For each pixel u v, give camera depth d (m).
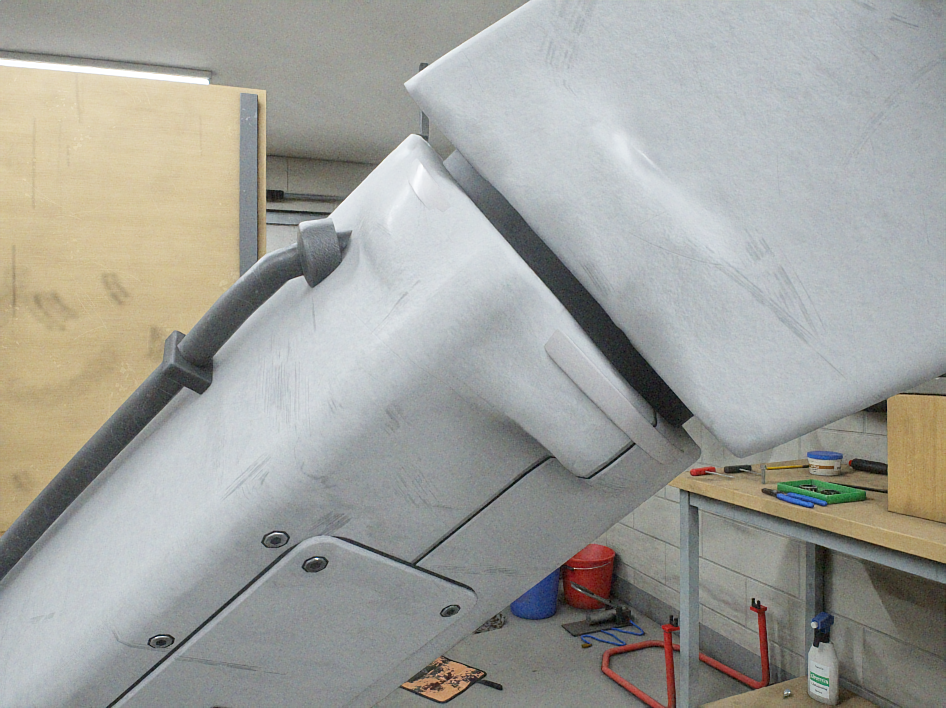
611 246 0.083
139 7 1.896
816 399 0.080
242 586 0.099
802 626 2.055
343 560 0.102
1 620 0.130
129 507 0.115
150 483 0.114
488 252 0.083
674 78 0.085
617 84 0.087
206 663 0.107
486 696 2.233
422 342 0.084
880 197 0.078
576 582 3.015
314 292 0.110
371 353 0.088
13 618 0.126
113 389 1.319
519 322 0.084
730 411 0.083
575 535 0.122
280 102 2.663
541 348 0.086
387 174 0.114
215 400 0.114
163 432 0.122
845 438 1.904
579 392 0.088
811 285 0.080
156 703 0.110
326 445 0.088
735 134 0.083
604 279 0.083
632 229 0.082
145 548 0.102
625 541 3.079
